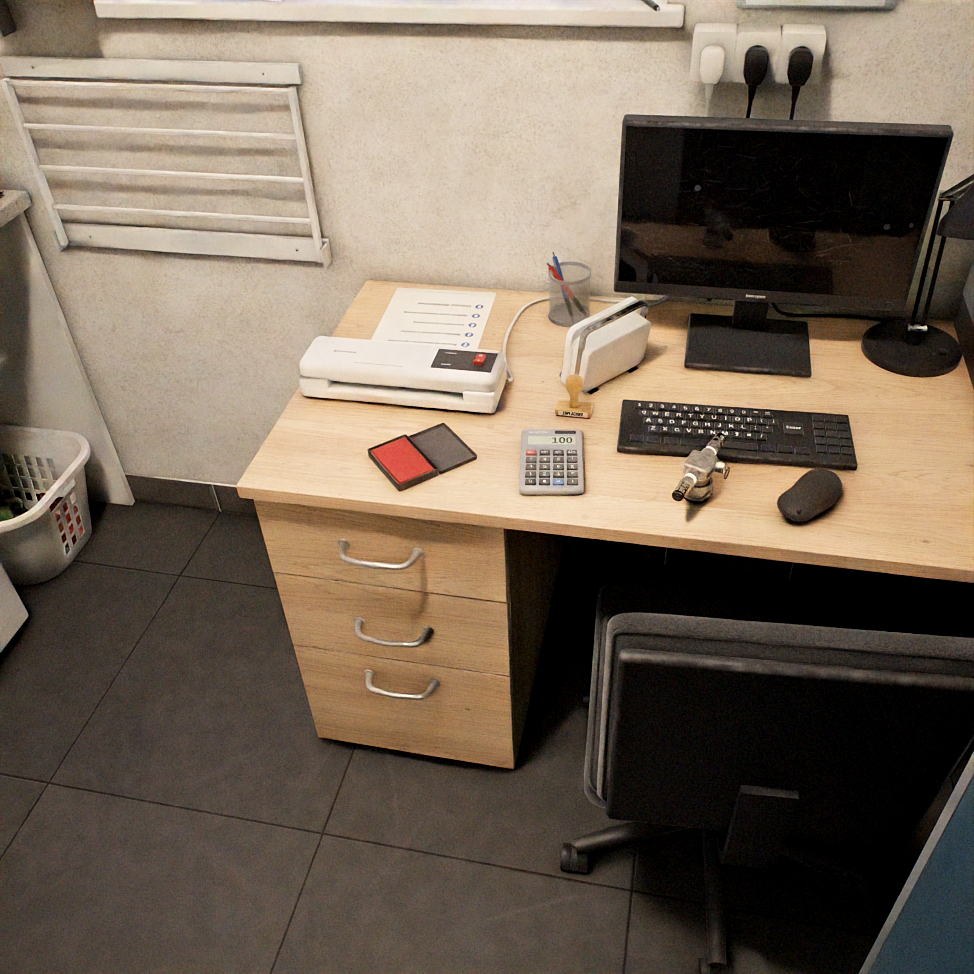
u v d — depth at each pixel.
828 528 1.354
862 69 1.526
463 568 1.522
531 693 2.054
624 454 1.501
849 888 1.652
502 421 1.581
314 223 1.876
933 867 0.821
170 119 1.839
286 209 1.914
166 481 2.518
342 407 1.630
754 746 1.111
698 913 1.676
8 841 1.834
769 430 1.504
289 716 2.033
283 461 1.521
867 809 1.182
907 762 1.091
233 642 2.198
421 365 1.585
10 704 2.087
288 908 1.711
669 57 1.575
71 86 1.798
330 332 2.092
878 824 1.206
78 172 1.960
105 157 1.924
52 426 2.447
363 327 1.832
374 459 1.496
